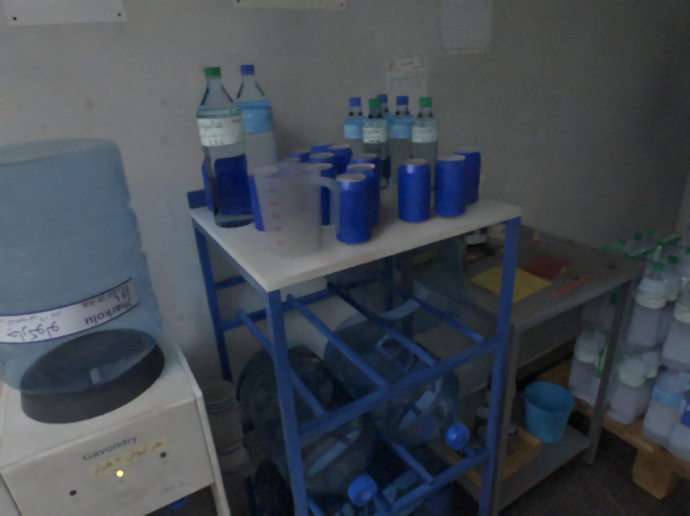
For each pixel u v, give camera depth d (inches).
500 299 42.80
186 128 42.23
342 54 47.89
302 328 56.63
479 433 63.71
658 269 57.17
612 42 70.38
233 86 43.21
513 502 63.62
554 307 47.14
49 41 34.93
